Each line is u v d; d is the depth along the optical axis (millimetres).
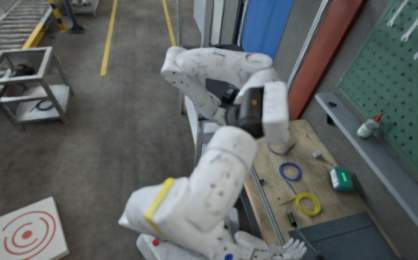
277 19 1681
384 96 872
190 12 4552
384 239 929
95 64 2999
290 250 784
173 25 4054
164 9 4529
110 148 2106
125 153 2085
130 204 461
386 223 946
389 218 930
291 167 1138
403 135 818
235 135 422
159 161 2065
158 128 2336
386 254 888
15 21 3012
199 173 377
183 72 672
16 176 1819
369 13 913
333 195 1051
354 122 1002
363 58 943
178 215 340
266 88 465
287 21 1496
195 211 341
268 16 1805
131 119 2384
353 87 1010
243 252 680
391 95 845
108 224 1645
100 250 1524
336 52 1098
